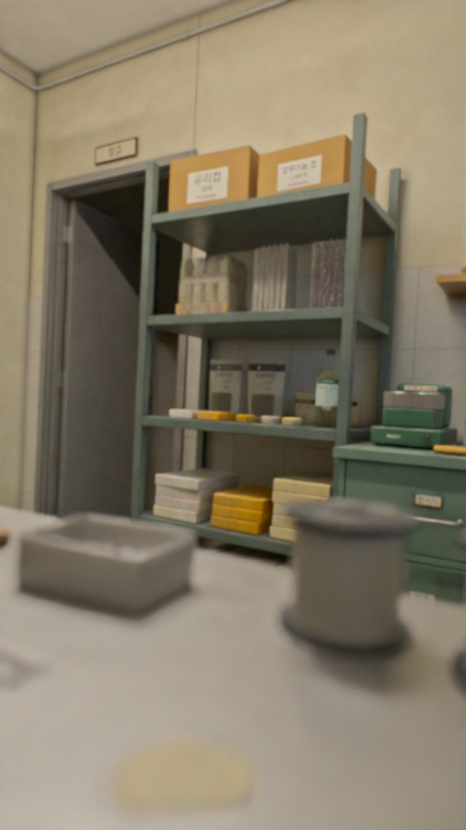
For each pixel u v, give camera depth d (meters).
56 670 0.225
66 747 0.176
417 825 0.150
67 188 2.963
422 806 0.158
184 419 1.992
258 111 2.376
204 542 2.511
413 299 2.038
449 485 1.395
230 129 2.448
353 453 1.506
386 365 2.038
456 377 1.962
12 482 3.104
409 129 2.050
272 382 2.189
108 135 2.815
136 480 2.101
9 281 3.013
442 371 1.986
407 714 0.205
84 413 3.265
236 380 2.285
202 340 2.457
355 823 0.150
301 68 2.273
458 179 1.963
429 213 2.013
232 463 2.436
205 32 2.517
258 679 0.225
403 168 2.061
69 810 0.150
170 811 0.151
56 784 0.159
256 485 2.212
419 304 2.027
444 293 1.983
